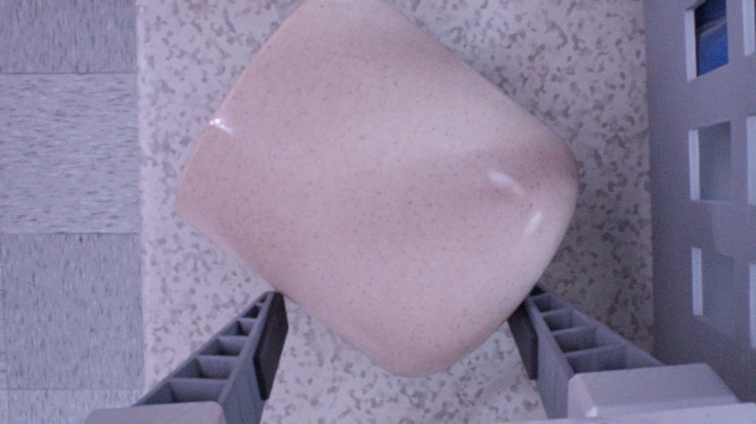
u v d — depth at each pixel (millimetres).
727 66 139
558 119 202
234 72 198
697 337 165
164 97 197
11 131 1083
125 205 1097
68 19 1075
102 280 1104
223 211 131
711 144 200
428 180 122
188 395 119
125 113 1088
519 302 129
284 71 120
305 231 126
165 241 200
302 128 120
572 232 204
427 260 123
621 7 201
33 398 1112
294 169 122
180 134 198
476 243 123
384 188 121
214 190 128
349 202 122
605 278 206
